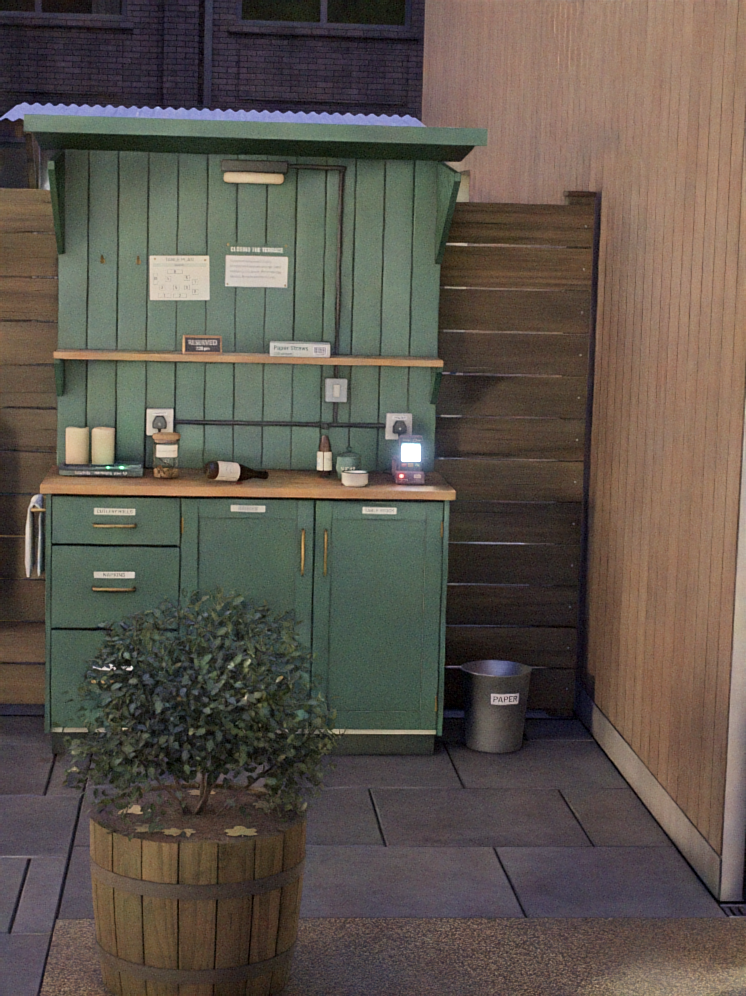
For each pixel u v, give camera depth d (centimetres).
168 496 692.5
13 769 641.4
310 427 695.8
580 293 707.5
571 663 724.8
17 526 701.7
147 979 447.1
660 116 615.7
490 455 712.4
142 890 442.8
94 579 649.7
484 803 618.0
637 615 637.0
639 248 642.3
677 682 582.0
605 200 698.1
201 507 649.6
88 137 648.6
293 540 654.3
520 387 710.0
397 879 543.5
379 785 634.6
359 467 672.6
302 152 673.6
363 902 524.2
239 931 445.6
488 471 713.1
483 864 558.5
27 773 637.3
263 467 696.2
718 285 543.0
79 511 646.4
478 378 708.4
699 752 555.2
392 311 692.9
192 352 676.1
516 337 707.6
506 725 676.3
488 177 987.6
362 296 691.3
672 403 593.8
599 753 681.1
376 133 625.8
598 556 700.2
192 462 693.9
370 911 517.5
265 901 448.2
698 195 566.7
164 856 440.2
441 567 659.0
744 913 523.8
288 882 453.2
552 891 537.1
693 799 561.1
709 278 552.8
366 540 656.3
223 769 445.2
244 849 442.6
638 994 466.0
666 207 605.7
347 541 655.9
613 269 682.6
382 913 516.3
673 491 590.8
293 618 657.7
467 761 666.3
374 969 477.1
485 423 710.8
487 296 704.9
